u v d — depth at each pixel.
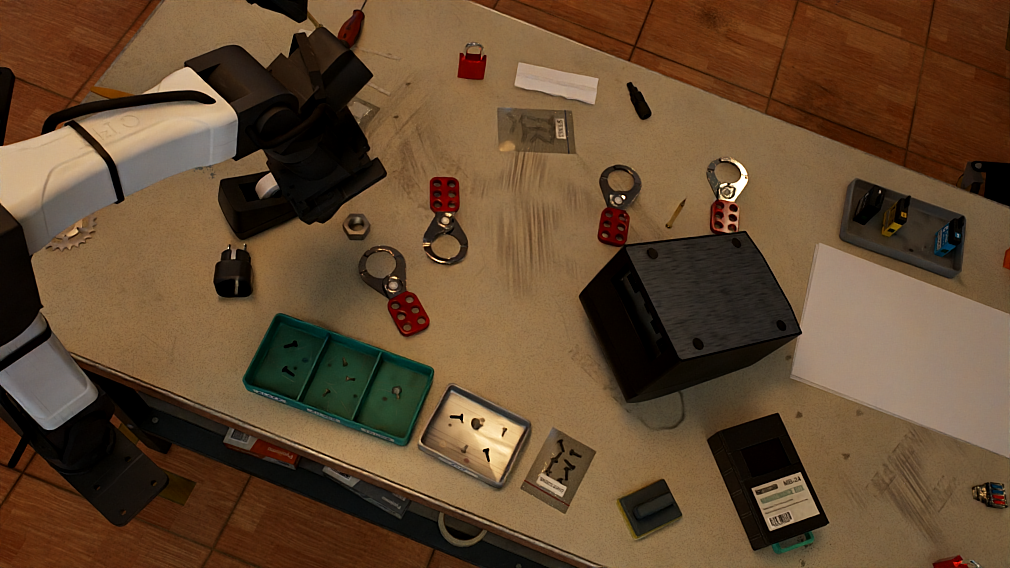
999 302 1.184
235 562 1.641
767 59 2.397
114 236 1.042
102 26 2.130
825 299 1.141
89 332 0.987
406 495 0.975
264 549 1.658
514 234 1.122
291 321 1.008
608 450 1.013
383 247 1.078
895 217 1.173
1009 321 1.167
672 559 0.968
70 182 0.587
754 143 1.244
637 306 0.952
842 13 2.517
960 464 1.069
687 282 0.960
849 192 1.212
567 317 1.081
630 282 0.956
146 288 1.020
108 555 1.616
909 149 2.327
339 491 1.512
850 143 2.307
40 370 0.722
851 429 1.069
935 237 1.212
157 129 0.631
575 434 1.016
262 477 1.508
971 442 1.080
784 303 1.024
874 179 1.247
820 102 2.356
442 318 1.056
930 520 1.032
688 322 0.926
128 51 1.161
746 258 1.034
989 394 1.114
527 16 2.341
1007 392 1.119
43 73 2.048
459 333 1.051
